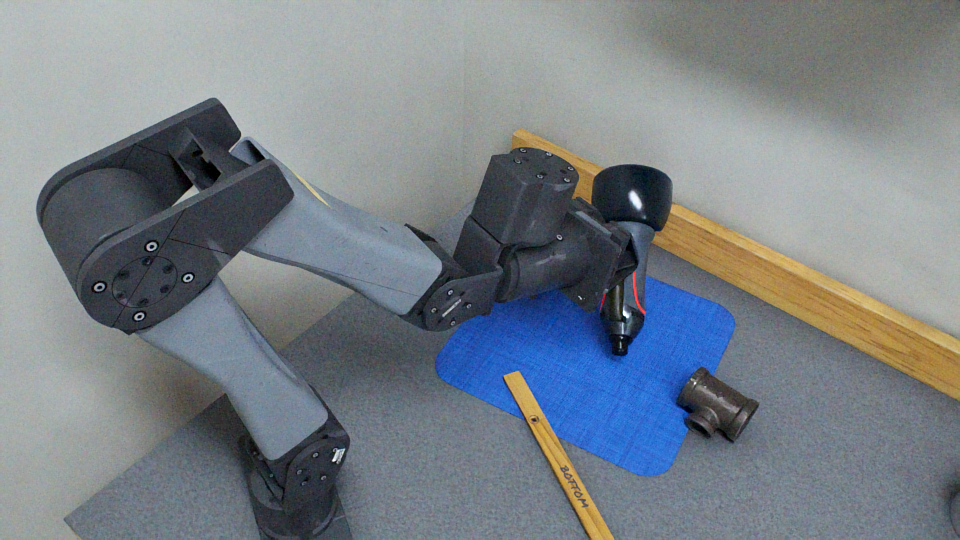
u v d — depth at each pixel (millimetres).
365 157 1014
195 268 447
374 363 862
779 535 734
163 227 418
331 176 979
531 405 819
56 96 658
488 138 1138
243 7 760
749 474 777
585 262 726
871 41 728
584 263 725
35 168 673
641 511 748
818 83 782
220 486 759
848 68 755
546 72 999
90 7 645
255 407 560
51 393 800
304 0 815
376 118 994
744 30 800
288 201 458
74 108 675
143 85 716
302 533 721
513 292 682
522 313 913
